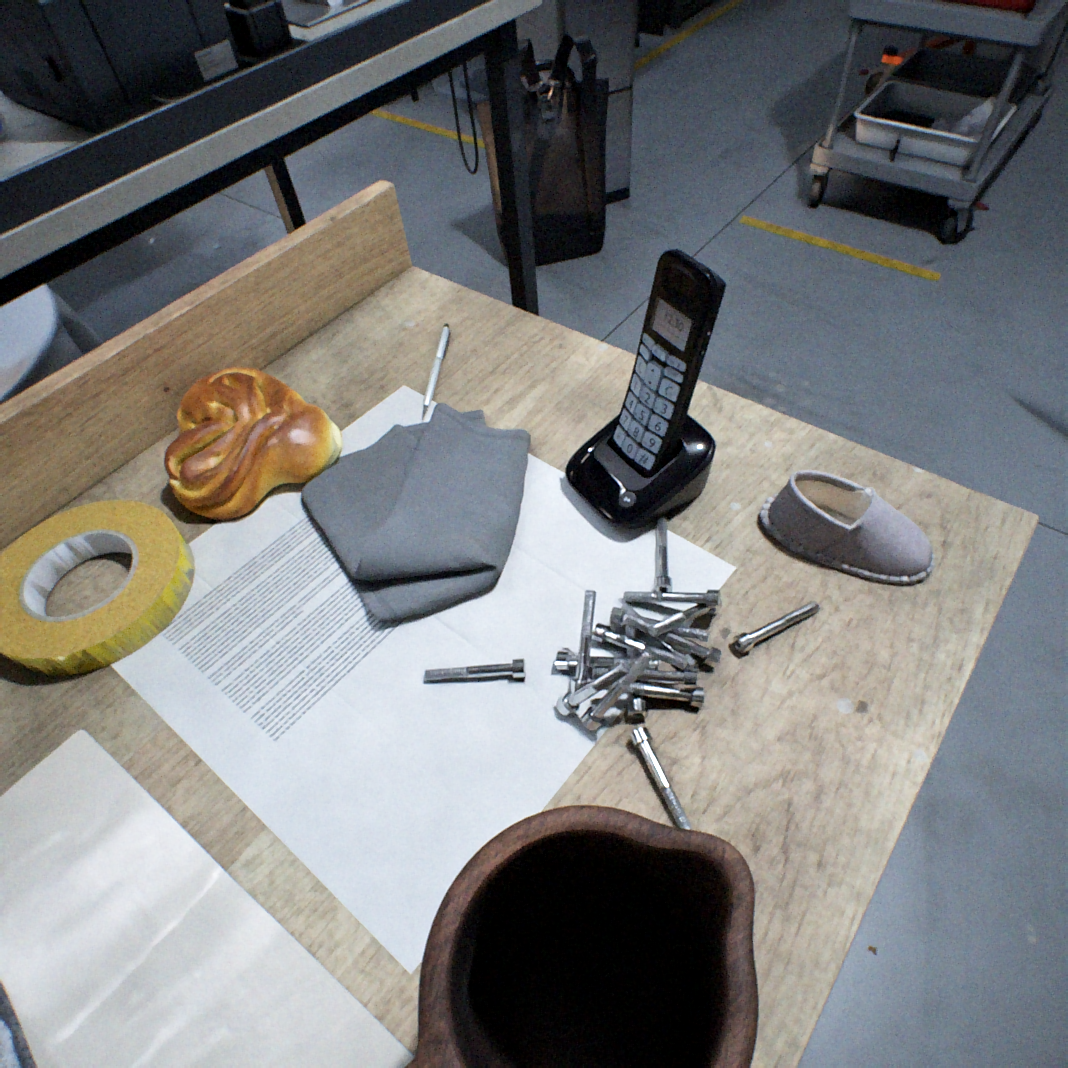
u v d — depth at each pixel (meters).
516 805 0.429
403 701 0.474
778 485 0.572
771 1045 0.353
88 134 0.806
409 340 0.711
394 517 0.538
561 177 2.045
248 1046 0.362
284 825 0.429
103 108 0.773
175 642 0.511
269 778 0.447
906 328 1.956
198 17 0.807
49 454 0.568
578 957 0.371
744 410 0.627
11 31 0.755
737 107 2.848
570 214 2.127
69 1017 0.370
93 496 0.603
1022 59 1.784
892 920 1.095
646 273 2.178
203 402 0.590
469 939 0.258
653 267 2.195
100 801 0.443
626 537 0.548
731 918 0.227
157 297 2.231
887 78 2.469
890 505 0.508
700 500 0.567
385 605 0.507
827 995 0.364
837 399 1.800
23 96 0.841
